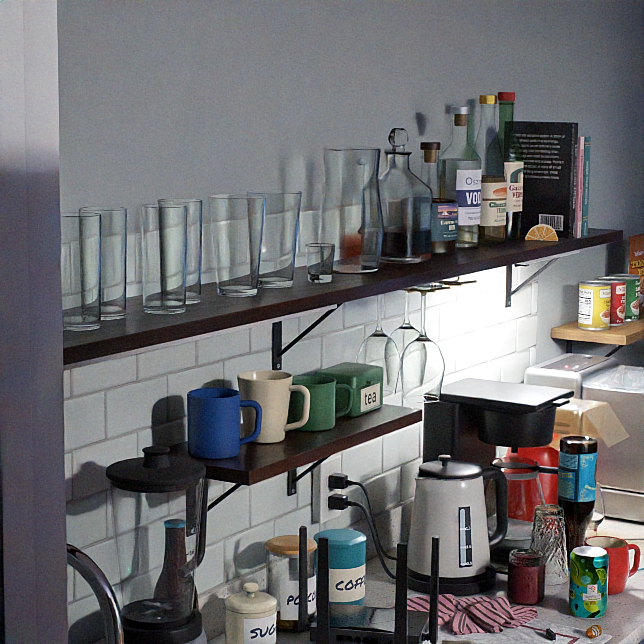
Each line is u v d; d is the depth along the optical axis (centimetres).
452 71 321.4
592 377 339.9
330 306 252.7
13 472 94.2
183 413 252.0
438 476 287.3
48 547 99.2
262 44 263.0
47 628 99.8
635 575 298.2
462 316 333.4
